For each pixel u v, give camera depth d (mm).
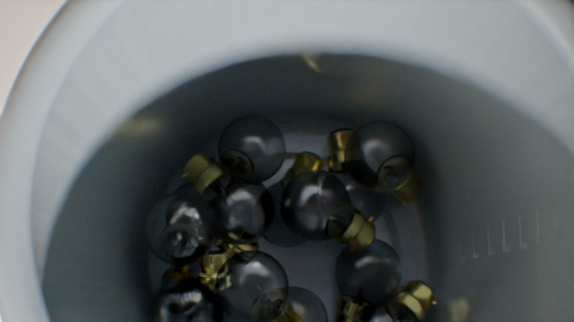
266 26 500
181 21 455
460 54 468
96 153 474
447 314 588
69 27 392
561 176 434
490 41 438
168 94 524
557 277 433
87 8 393
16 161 385
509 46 428
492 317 503
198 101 567
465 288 569
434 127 559
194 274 645
